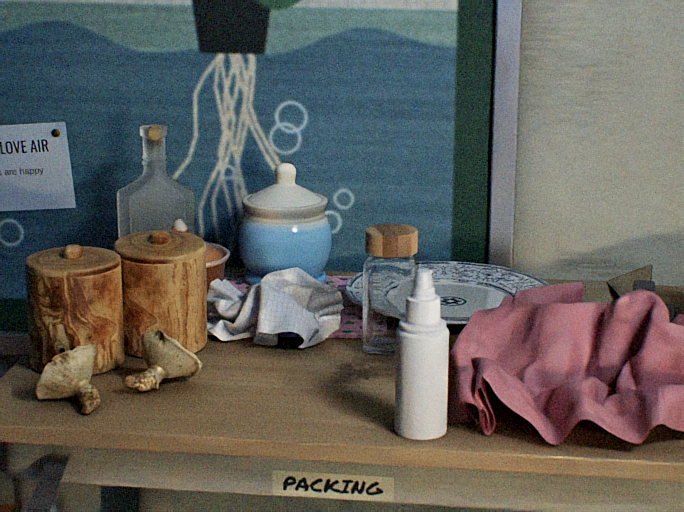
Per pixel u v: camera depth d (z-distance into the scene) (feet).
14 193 5.862
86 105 5.738
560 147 5.595
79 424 4.199
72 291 4.478
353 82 5.584
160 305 4.649
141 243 4.720
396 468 4.170
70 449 4.283
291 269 5.223
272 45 5.587
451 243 5.694
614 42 5.471
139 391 4.445
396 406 4.126
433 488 4.164
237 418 4.248
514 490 4.135
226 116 5.679
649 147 5.553
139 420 4.230
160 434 4.140
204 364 4.671
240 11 5.569
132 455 4.263
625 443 4.093
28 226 5.895
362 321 5.038
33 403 4.349
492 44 5.482
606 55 5.487
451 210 5.661
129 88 5.699
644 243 5.648
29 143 5.801
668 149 5.546
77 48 5.685
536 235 5.693
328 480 4.197
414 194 5.663
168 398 4.393
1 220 5.903
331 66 5.579
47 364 4.286
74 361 4.294
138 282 4.635
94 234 5.869
